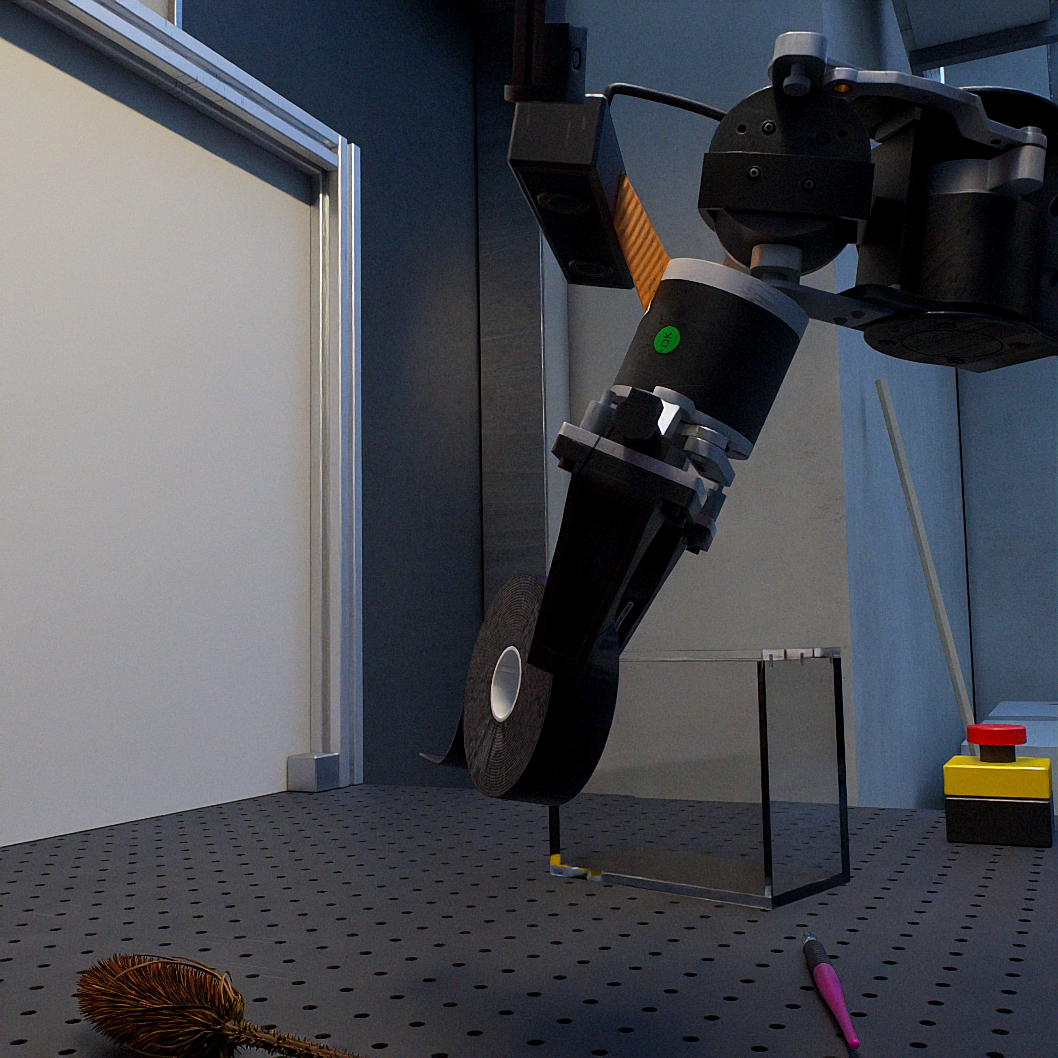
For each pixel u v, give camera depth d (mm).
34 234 899
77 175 942
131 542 973
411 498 1852
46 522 894
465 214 2082
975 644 4357
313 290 1220
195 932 580
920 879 674
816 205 389
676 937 554
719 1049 401
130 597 968
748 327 386
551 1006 452
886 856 747
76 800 905
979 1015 431
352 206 1237
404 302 1867
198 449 1054
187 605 1029
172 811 998
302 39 1646
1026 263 415
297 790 1131
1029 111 421
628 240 410
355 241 1236
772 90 399
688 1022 430
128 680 961
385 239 1824
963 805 789
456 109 2073
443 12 2048
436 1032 424
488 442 2075
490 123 2125
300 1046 374
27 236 893
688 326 388
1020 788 774
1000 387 4388
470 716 446
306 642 1183
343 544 1184
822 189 388
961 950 521
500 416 2069
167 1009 386
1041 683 4247
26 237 892
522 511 2035
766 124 398
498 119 2118
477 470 2069
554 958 521
